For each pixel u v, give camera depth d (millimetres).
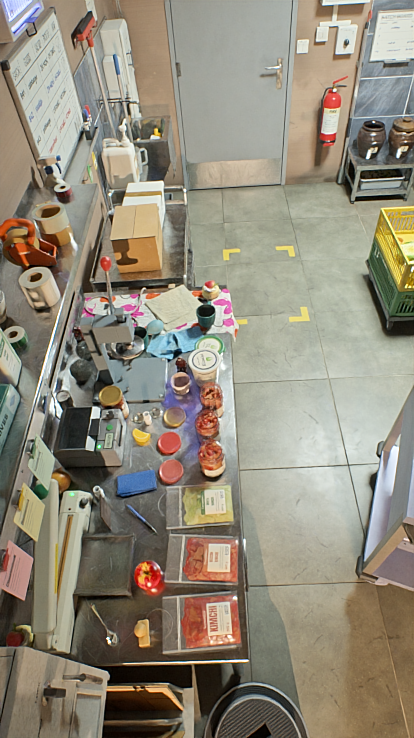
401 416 1975
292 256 3552
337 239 3662
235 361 2898
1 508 854
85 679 695
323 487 2322
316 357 2880
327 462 2411
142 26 3240
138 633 1121
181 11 3175
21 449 936
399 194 4045
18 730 559
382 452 2215
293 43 3337
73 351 1853
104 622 1206
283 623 1935
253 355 2922
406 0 3133
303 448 2473
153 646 1163
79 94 2230
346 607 1959
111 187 2647
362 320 3064
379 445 2251
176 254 2279
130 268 2188
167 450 1520
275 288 3322
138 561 1305
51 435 1599
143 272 2203
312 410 2627
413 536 1334
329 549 2123
